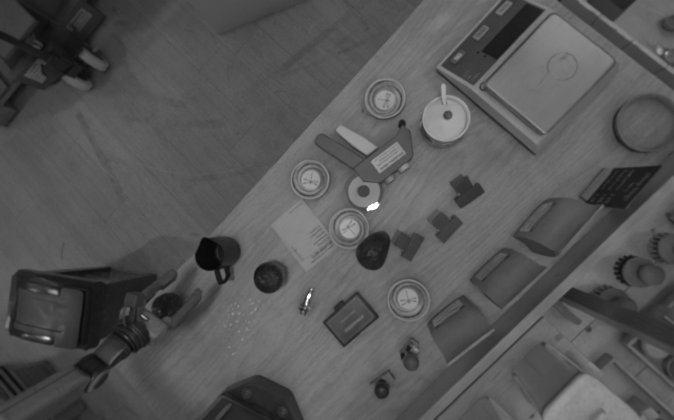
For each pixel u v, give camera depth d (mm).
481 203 830
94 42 2026
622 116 779
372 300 862
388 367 851
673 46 1010
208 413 761
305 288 889
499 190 825
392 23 1761
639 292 861
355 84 887
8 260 2067
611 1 951
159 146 1939
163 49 1956
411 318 828
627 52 896
